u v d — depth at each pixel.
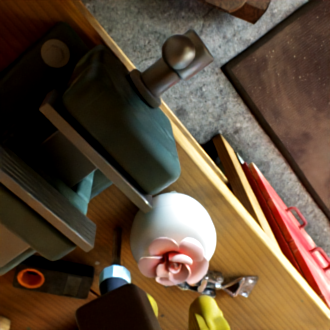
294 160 1.510
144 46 1.262
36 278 0.468
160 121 0.292
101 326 0.131
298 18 1.244
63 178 0.307
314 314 0.546
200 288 0.484
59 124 0.230
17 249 0.301
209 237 0.382
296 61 1.314
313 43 1.287
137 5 1.199
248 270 0.494
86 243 0.277
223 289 0.490
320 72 1.338
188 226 0.370
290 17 1.240
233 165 1.231
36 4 0.324
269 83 1.346
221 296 0.515
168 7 1.207
